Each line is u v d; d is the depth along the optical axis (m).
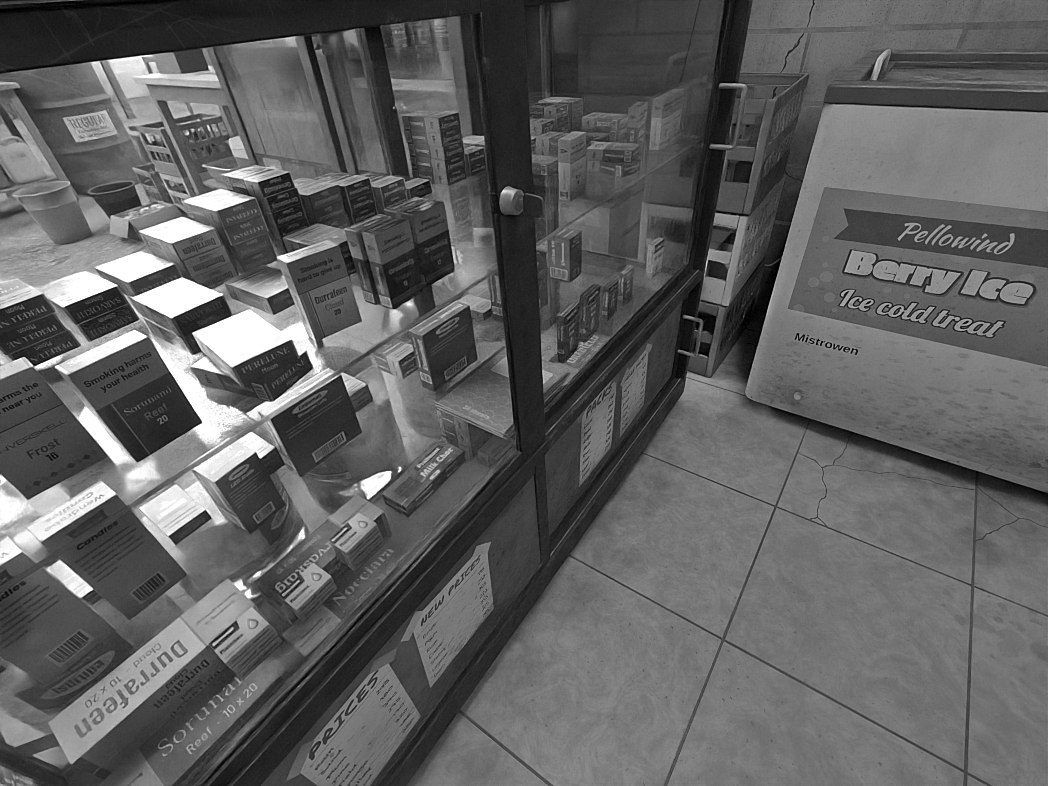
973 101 0.897
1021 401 1.106
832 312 1.229
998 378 1.107
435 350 0.905
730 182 1.307
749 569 1.139
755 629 1.034
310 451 0.793
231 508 0.679
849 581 1.101
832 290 1.202
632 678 0.976
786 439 1.442
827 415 1.384
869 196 1.060
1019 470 1.185
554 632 1.054
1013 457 1.177
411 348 0.985
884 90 0.956
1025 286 0.995
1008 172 0.922
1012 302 1.021
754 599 1.083
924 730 0.881
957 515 1.213
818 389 1.358
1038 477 1.170
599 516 1.276
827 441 1.427
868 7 1.342
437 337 0.898
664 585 1.121
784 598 1.081
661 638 1.031
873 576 1.107
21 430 0.356
